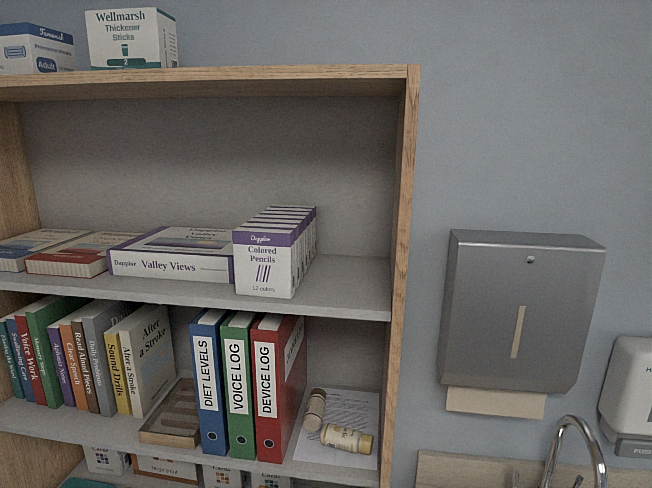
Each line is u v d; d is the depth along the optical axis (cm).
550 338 78.7
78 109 89.2
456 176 82.3
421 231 86.6
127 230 96.3
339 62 79.3
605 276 83.4
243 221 91.1
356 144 82.5
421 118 80.0
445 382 87.6
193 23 81.2
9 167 89.7
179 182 90.7
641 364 78.0
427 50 76.3
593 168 77.8
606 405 87.1
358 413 89.7
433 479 102.7
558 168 78.8
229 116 84.7
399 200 55.6
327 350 97.5
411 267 89.3
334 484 109.6
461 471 100.6
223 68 53.9
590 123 75.6
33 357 85.9
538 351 79.8
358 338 95.3
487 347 81.2
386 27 76.2
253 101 83.0
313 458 76.9
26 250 80.0
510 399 90.4
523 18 72.2
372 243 88.0
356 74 51.6
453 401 92.6
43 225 99.5
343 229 88.1
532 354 80.2
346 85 60.1
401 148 57.0
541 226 82.5
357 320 93.9
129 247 76.0
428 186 83.7
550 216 81.7
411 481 106.6
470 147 80.2
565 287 75.3
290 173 86.3
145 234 85.6
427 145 81.4
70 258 75.3
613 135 75.5
